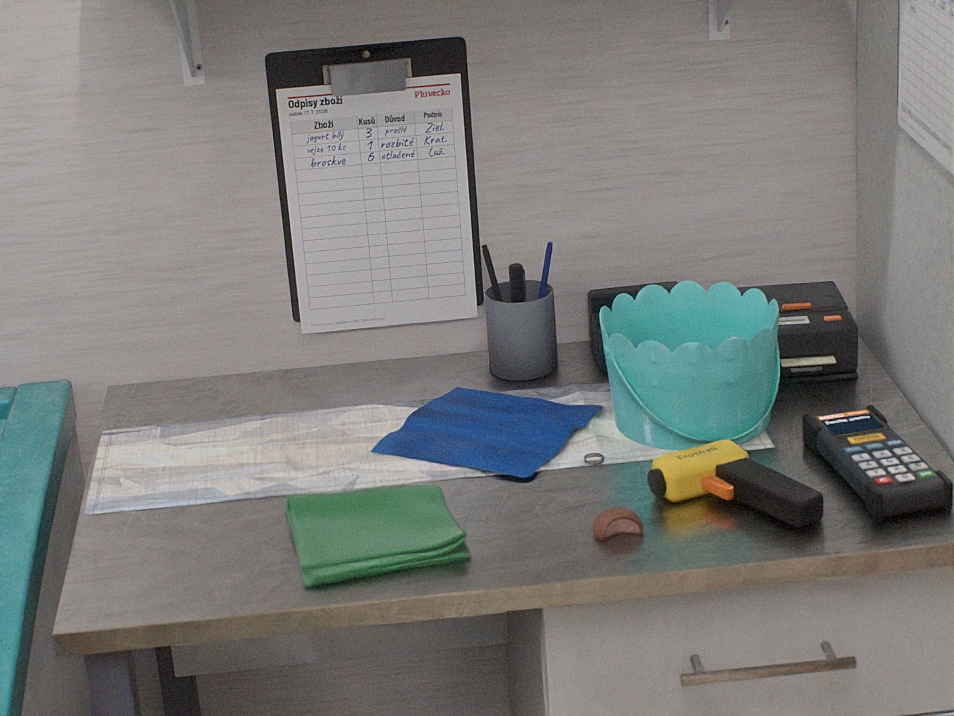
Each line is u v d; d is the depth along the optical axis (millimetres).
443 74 2284
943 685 1974
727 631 1931
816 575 1871
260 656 2446
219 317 2372
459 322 2401
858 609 1935
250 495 2066
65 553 2202
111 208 2312
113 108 2270
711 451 2003
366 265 2358
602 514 1932
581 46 2291
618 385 2114
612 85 2311
